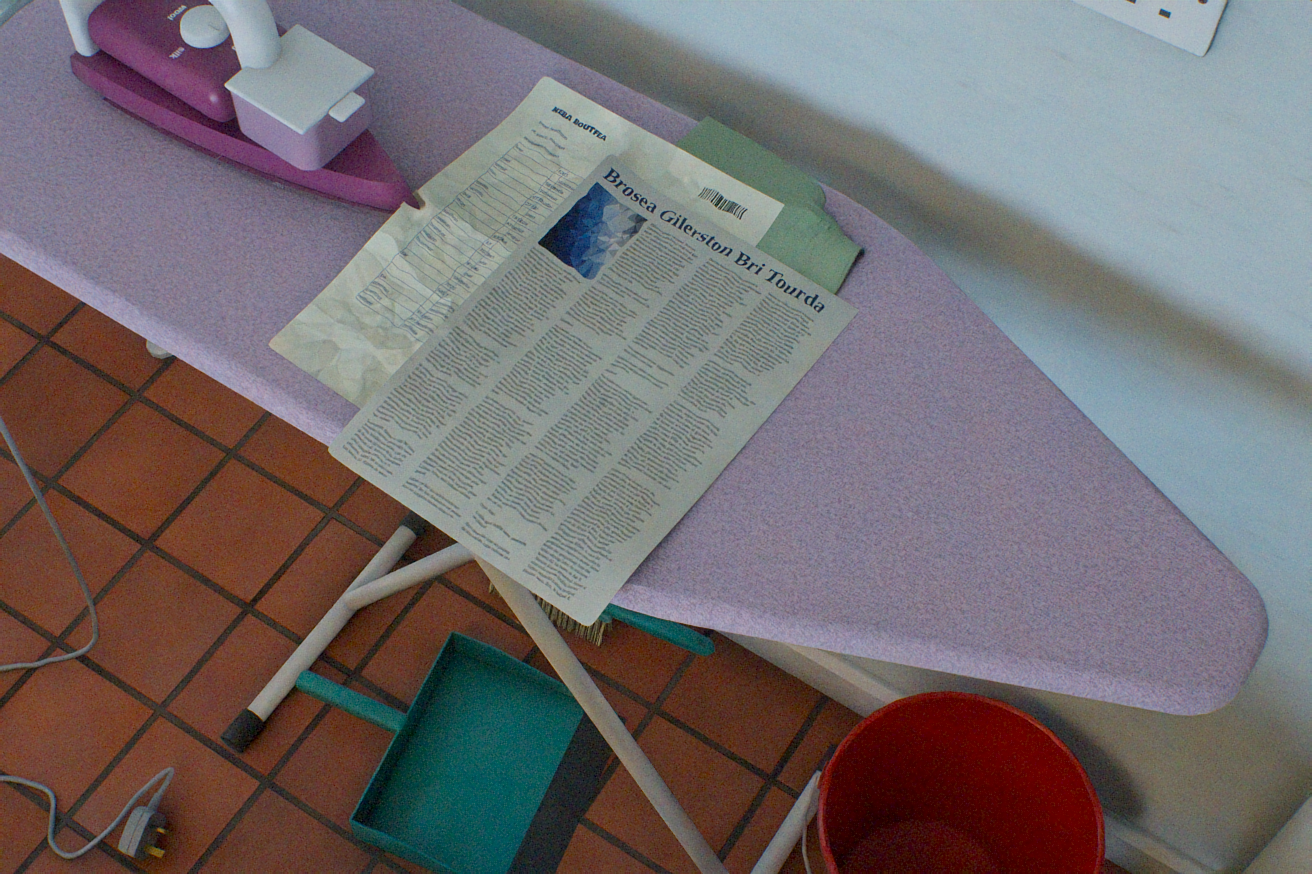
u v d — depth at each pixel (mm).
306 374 1163
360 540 2105
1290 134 1092
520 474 1120
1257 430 1304
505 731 1974
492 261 1214
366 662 2021
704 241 1222
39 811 1922
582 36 1414
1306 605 1421
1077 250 1273
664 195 1243
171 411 2198
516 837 1909
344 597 2033
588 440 1135
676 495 1115
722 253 1217
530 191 1247
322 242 1221
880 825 1911
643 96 1300
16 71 1302
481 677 2009
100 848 1901
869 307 1198
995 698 1822
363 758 1959
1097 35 1120
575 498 1111
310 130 1179
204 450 2169
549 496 1112
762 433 1143
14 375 2224
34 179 1248
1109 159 1191
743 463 1131
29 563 2083
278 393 1157
